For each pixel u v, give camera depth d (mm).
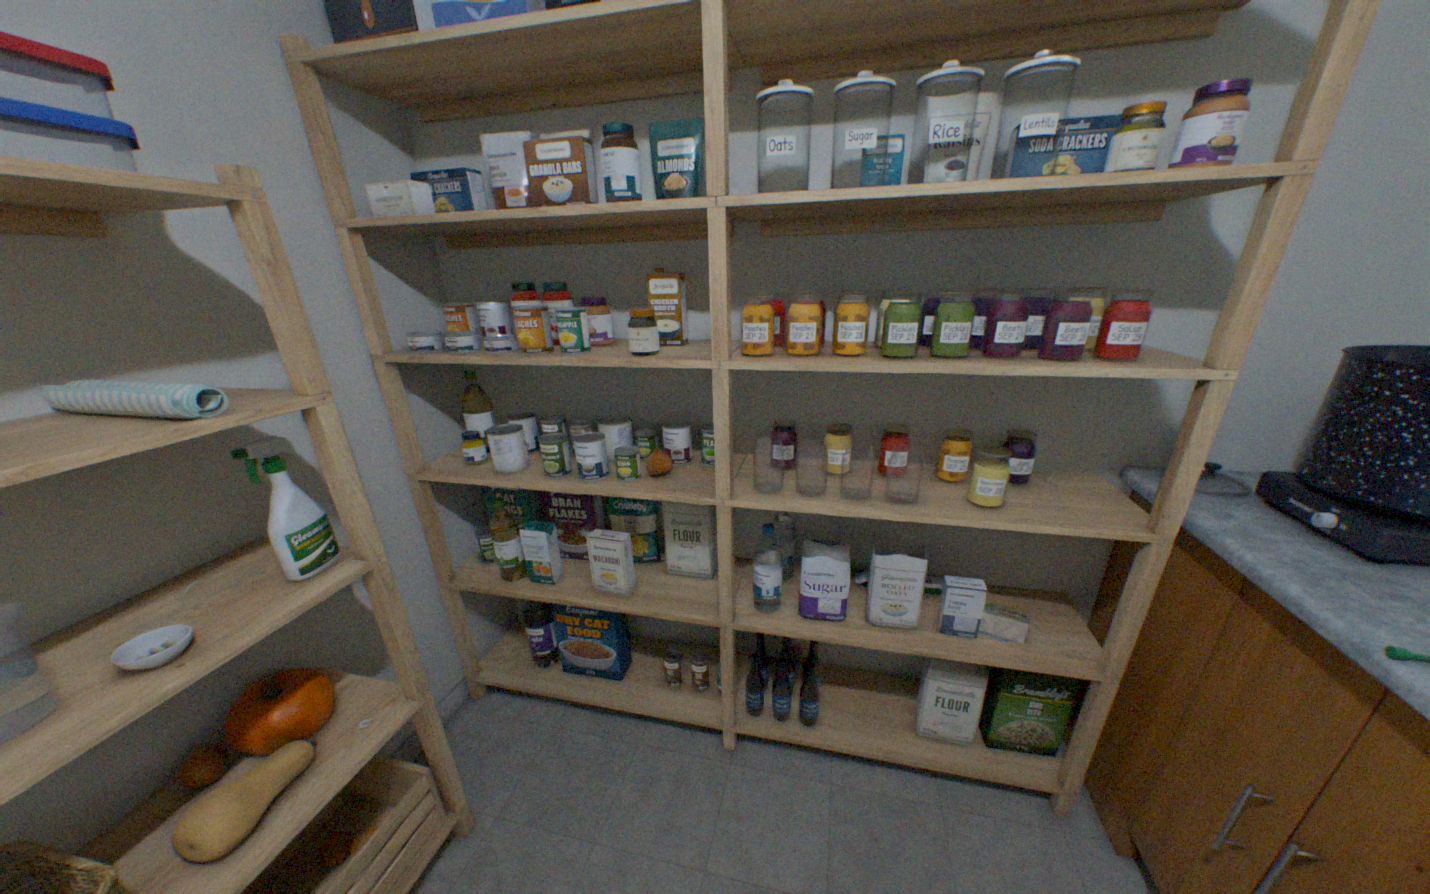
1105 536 1042
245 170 747
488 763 1541
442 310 1557
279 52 1074
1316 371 1123
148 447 663
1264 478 1059
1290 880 805
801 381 1406
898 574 1266
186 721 996
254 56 1030
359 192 1269
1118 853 1258
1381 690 694
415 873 1172
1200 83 991
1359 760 716
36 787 809
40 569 797
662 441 1584
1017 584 1486
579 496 1590
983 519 1097
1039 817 1352
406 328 1434
